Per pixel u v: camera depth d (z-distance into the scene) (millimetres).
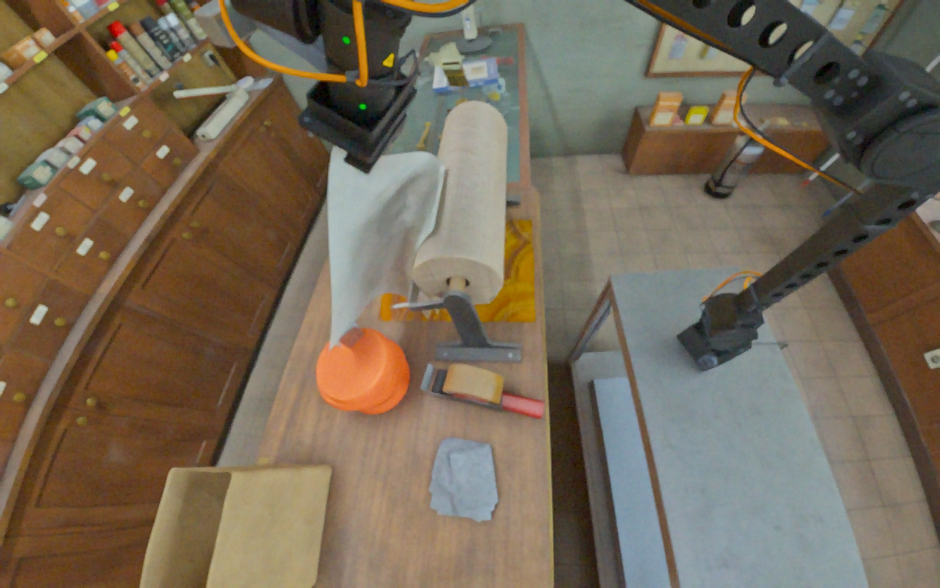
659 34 1518
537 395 590
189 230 1309
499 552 470
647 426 570
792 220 1784
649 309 689
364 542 495
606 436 1113
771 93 1745
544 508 495
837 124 183
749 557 447
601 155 2268
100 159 985
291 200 1981
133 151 1101
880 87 158
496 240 436
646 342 652
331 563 483
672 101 1632
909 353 1153
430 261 398
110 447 973
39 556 681
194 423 1312
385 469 552
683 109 1845
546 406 583
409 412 601
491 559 467
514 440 554
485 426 572
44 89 888
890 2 1182
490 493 498
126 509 992
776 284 382
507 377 614
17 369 743
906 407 1144
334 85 220
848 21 1311
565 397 1434
